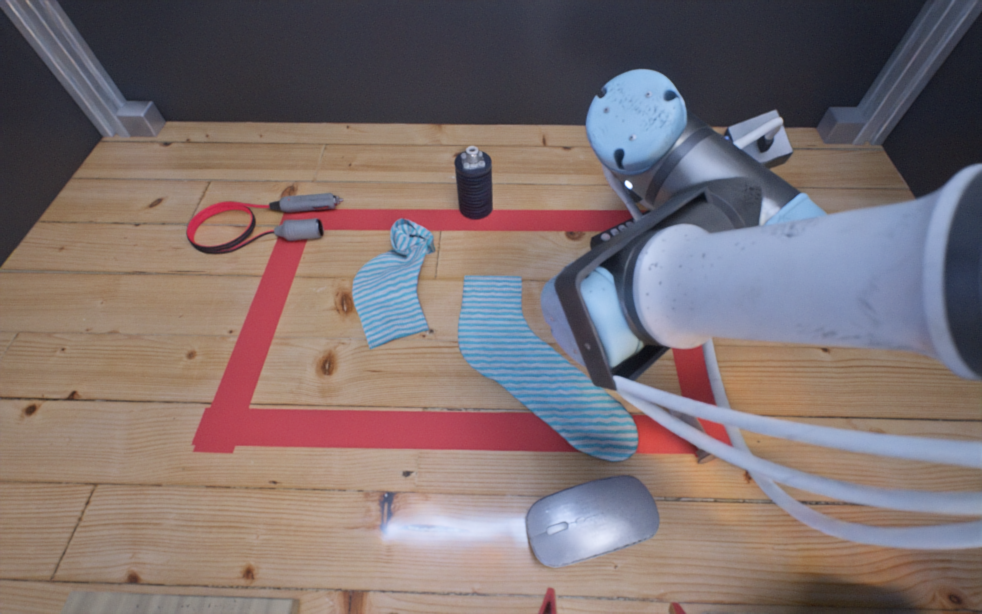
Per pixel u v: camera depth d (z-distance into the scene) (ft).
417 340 1.681
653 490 1.393
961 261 0.404
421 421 1.515
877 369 1.604
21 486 1.414
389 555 1.304
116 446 1.478
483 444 1.472
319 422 1.516
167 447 1.475
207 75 2.194
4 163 1.883
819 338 0.572
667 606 1.233
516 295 1.776
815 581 1.261
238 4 1.943
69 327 1.723
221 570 1.287
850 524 0.603
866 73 2.102
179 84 2.234
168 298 1.791
